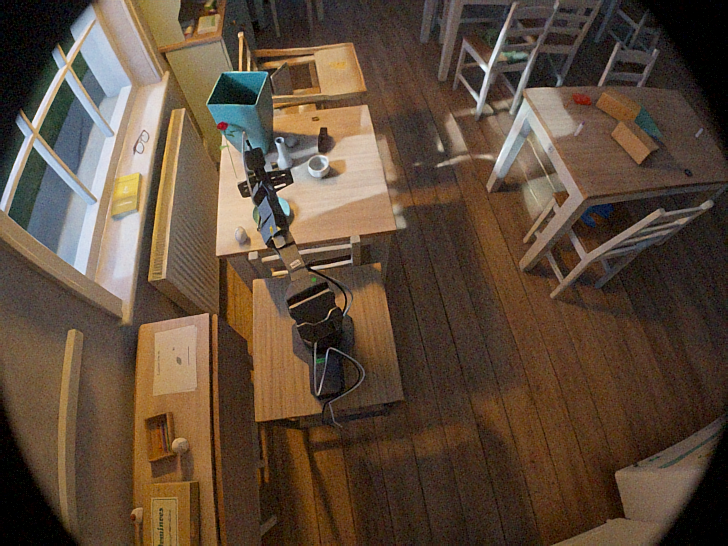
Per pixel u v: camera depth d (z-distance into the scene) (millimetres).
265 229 805
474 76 2851
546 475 1589
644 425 1674
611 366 1815
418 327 1918
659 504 1207
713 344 1853
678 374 1784
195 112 2017
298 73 2846
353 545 1471
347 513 1529
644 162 1459
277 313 1141
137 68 1506
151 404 1025
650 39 3413
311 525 1505
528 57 2250
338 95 1574
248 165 818
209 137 2206
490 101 2712
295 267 735
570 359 1834
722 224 2253
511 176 2373
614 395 1747
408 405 1737
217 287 1813
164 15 1479
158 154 1549
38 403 690
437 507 1540
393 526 1507
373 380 1052
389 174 2368
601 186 1392
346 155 1442
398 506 1543
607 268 1897
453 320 1928
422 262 2081
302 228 1288
